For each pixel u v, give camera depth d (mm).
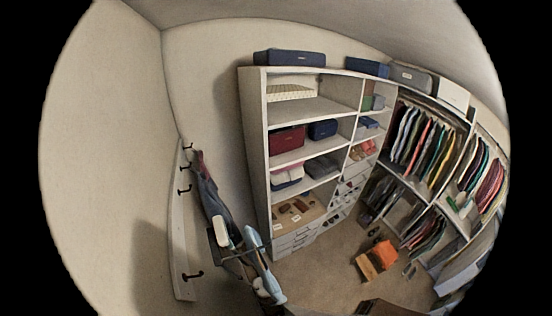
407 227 1310
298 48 825
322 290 1292
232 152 1045
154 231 256
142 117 332
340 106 852
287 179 930
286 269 1590
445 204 802
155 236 250
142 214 233
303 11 495
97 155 121
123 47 164
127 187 205
